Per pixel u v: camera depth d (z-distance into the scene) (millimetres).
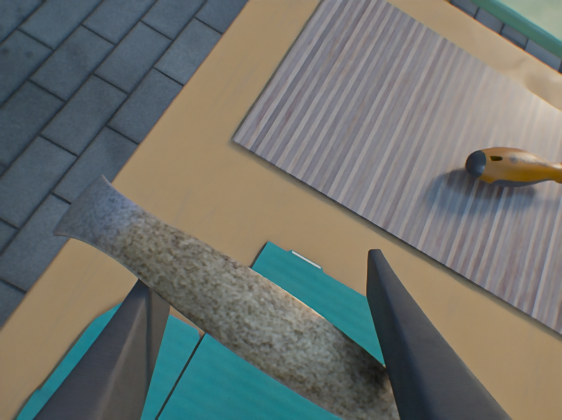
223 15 1316
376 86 420
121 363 101
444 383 90
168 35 1249
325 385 117
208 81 380
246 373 312
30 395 279
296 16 426
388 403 119
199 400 299
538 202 425
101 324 298
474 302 378
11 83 1095
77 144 1089
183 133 359
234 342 118
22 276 970
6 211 1002
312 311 123
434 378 91
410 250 378
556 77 490
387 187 388
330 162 382
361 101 410
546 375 373
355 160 389
